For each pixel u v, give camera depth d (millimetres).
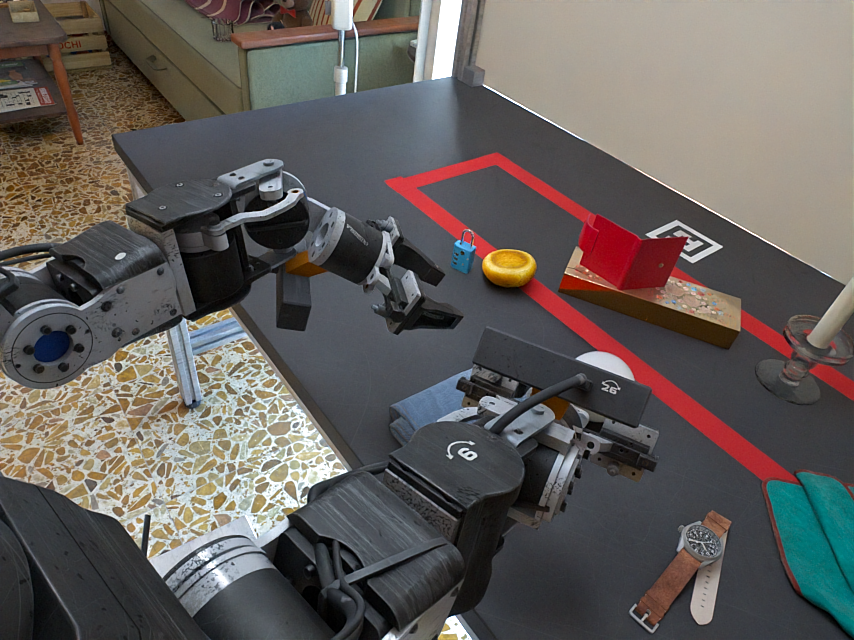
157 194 461
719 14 974
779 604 550
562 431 390
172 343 1382
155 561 777
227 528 821
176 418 1521
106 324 402
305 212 519
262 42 1850
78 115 2688
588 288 843
